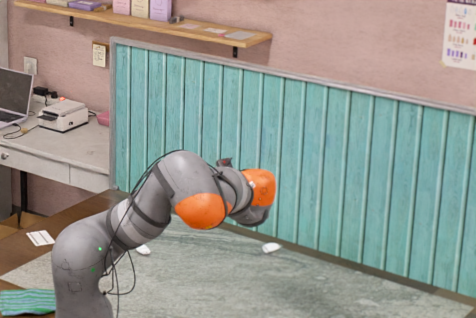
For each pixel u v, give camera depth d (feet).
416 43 14.706
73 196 19.338
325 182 13.366
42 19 18.841
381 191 12.908
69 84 18.793
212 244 13.827
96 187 16.304
